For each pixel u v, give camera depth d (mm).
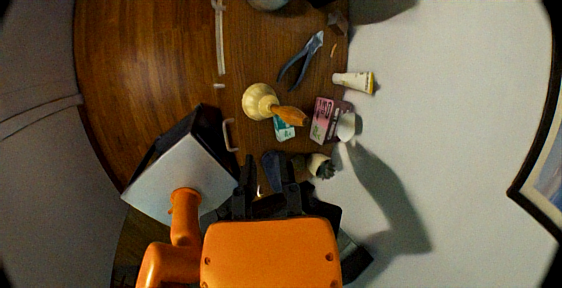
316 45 268
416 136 237
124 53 483
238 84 252
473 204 103
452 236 135
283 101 315
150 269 151
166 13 511
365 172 398
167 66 679
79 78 329
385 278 307
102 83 464
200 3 579
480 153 97
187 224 324
